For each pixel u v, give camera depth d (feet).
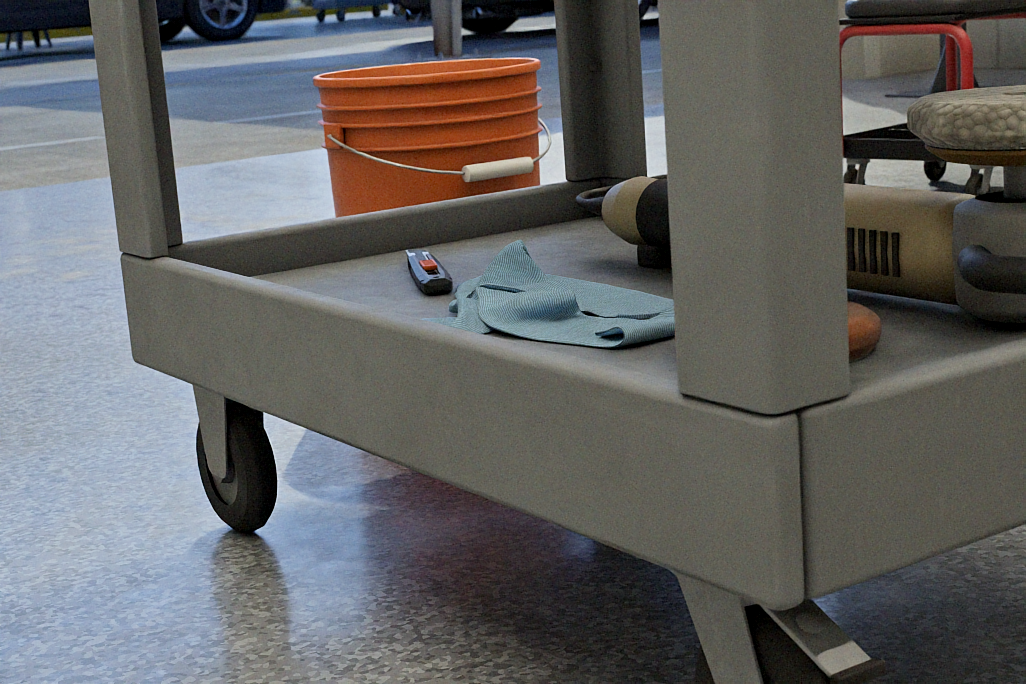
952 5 9.898
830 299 2.793
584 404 3.187
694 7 2.729
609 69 5.828
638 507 3.103
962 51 9.865
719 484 2.896
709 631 3.214
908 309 4.099
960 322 3.922
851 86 19.425
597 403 3.151
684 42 2.765
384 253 5.497
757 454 2.799
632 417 3.068
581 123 5.883
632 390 3.057
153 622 4.453
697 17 2.728
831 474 2.852
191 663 4.163
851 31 10.377
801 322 2.764
